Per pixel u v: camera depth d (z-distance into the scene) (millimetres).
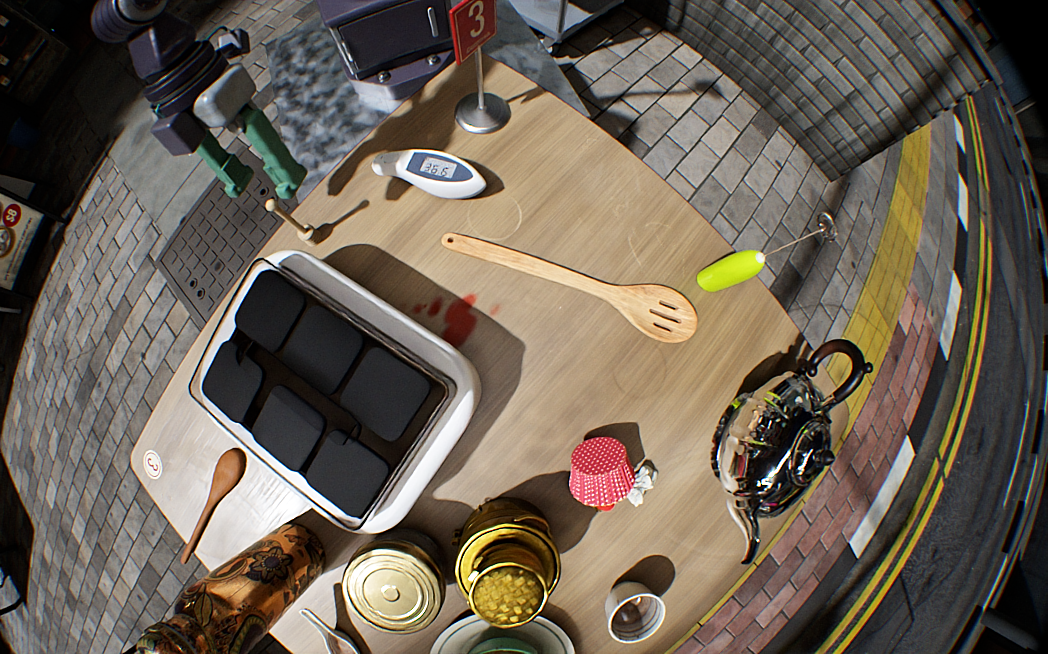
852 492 1042
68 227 1374
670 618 406
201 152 280
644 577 411
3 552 1309
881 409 1027
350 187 441
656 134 1122
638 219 412
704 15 890
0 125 1094
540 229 422
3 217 971
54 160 1424
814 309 1069
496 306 427
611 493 354
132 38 139
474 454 429
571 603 418
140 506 1308
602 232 416
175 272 1285
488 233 427
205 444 460
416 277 434
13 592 1529
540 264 410
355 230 441
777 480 286
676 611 406
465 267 429
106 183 1344
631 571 412
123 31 122
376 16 436
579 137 417
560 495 420
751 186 1088
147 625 1322
